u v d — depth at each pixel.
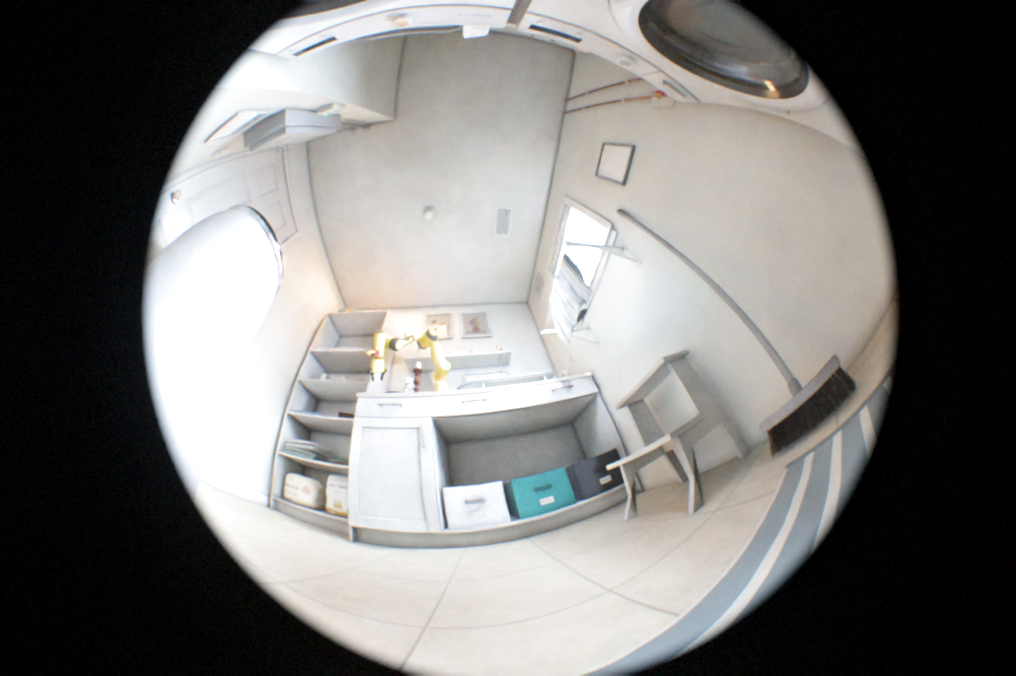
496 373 2.007
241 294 0.274
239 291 0.264
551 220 2.022
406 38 0.637
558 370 2.051
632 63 0.307
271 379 0.854
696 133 0.496
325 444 1.091
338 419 1.037
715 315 0.602
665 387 0.840
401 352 2.006
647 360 0.967
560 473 0.969
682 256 0.640
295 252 1.209
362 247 1.860
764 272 0.393
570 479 1.026
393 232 1.875
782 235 0.305
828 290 0.167
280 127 0.291
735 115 0.295
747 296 0.467
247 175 0.441
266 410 0.720
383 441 0.893
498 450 1.443
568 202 1.627
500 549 0.537
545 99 1.341
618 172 1.018
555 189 1.864
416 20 0.162
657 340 0.905
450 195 1.804
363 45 0.330
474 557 0.452
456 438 1.379
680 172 0.646
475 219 2.030
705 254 0.624
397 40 0.568
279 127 0.288
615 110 0.890
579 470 0.982
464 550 0.549
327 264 1.783
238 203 0.447
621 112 0.852
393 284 2.258
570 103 1.327
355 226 1.693
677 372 0.639
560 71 1.145
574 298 0.939
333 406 1.363
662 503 0.481
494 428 1.357
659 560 0.161
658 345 0.898
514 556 0.432
